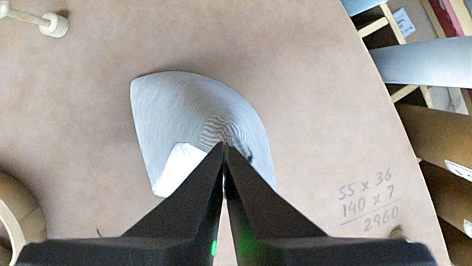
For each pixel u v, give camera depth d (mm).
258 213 82
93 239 59
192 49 296
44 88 291
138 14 287
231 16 294
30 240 275
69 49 287
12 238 264
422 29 770
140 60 294
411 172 331
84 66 291
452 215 363
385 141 323
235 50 299
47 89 291
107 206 314
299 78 307
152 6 287
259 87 306
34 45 283
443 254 354
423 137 360
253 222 79
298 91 309
